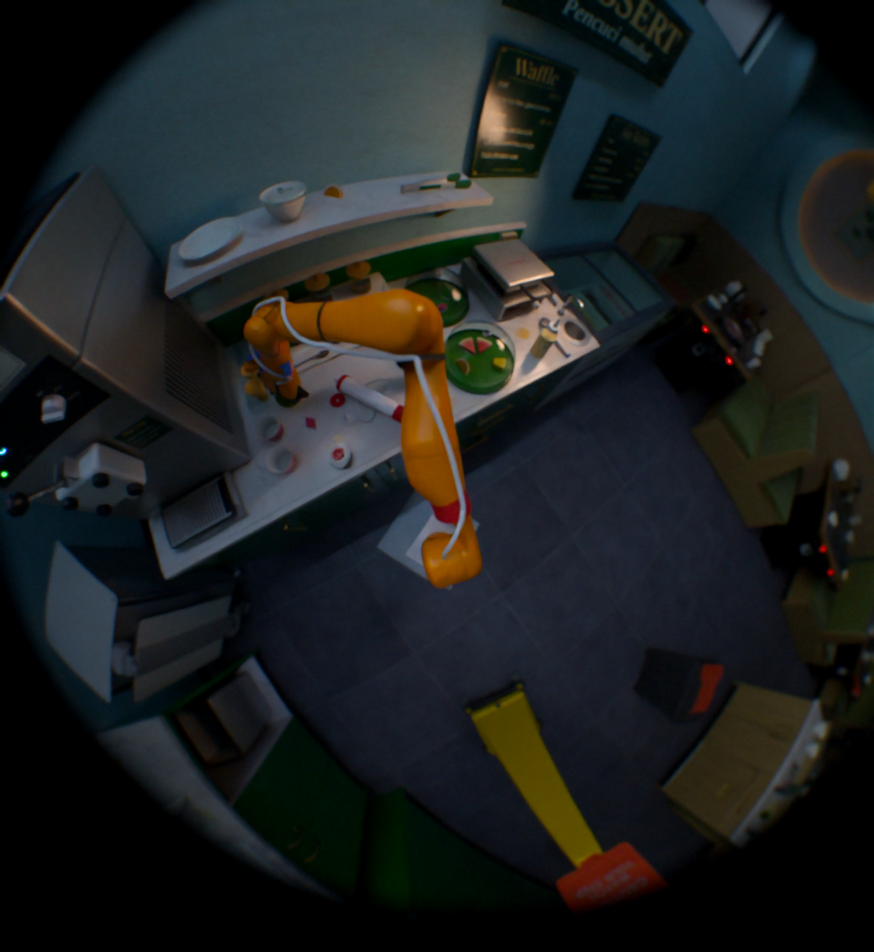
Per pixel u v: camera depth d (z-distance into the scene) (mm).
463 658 1255
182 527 512
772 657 1506
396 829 529
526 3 278
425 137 589
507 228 1082
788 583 1861
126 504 384
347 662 1117
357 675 1099
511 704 1058
